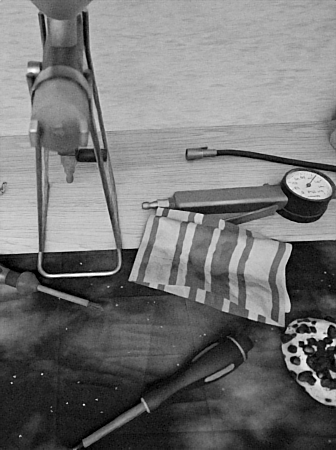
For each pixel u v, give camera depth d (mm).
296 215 432
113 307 374
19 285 369
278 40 470
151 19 443
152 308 372
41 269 403
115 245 428
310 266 397
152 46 471
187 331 354
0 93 521
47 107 205
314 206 416
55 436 300
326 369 297
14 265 413
